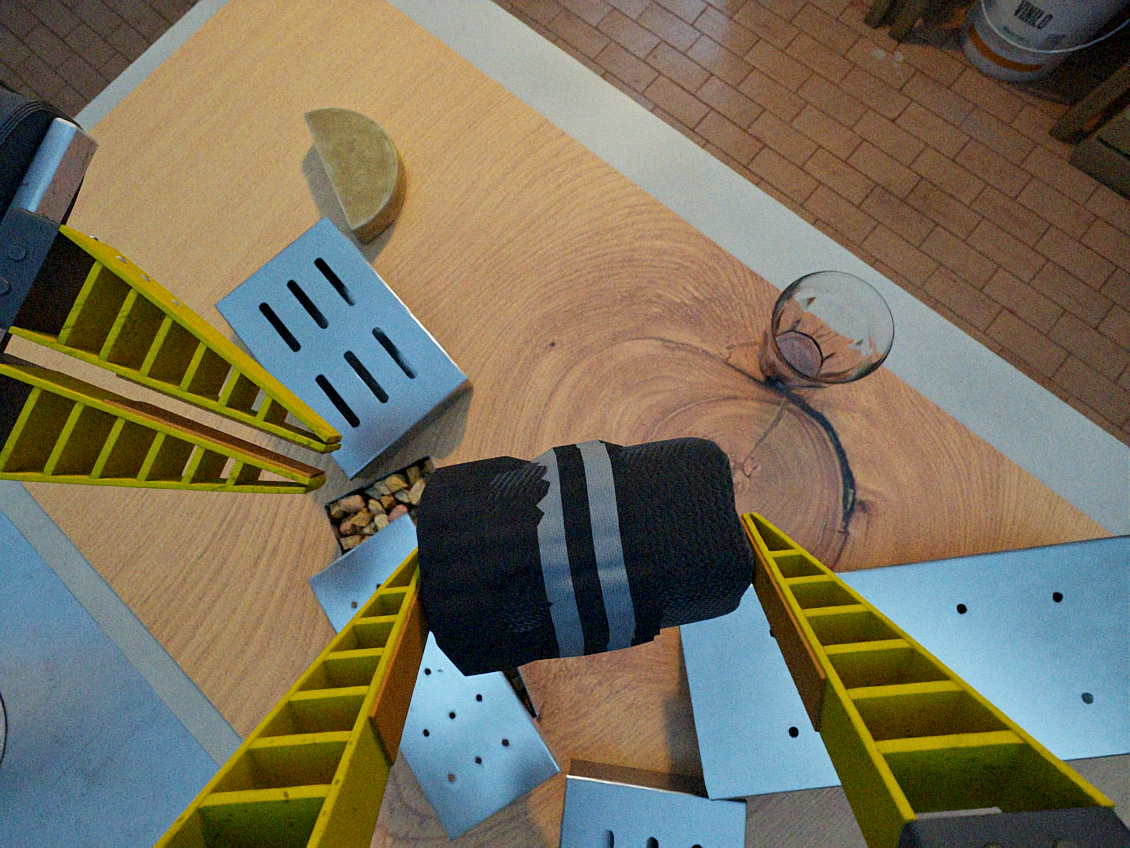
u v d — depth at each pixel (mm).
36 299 138
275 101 552
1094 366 1189
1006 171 1286
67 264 142
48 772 488
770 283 481
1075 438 441
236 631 455
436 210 517
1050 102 1311
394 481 430
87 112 568
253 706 443
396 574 147
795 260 485
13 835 480
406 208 519
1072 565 373
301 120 546
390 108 541
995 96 1324
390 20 561
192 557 470
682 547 137
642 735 420
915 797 95
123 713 493
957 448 444
